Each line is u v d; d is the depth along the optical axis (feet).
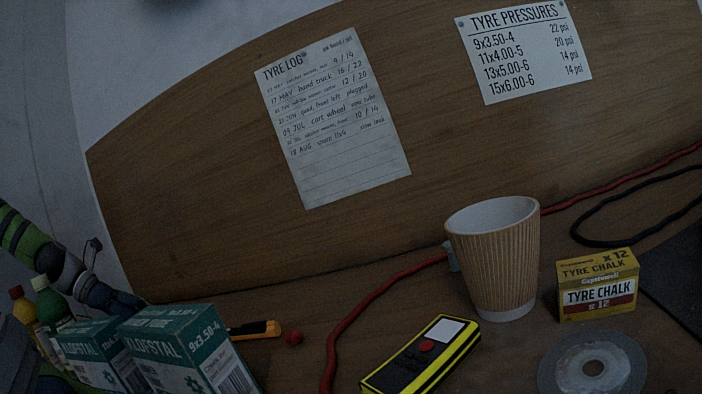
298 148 1.866
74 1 2.105
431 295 1.260
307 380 0.962
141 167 2.152
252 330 1.349
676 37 1.064
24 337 0.261
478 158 1.668
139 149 2.125
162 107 2.009
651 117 1.302
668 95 1.214
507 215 1.029
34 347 0.277
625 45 1.254
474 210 1.085
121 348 0.917
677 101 1.193
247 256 2.096
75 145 2.325
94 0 2.048
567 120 1.492
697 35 0.959
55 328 1.035
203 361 0.742
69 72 2.267
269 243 2.038
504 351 0.754
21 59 1.653
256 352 1.245
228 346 0.851
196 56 1.957
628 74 1.298
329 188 1.878
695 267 0.485
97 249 1.525
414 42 1.605
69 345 0.863
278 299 1.791
